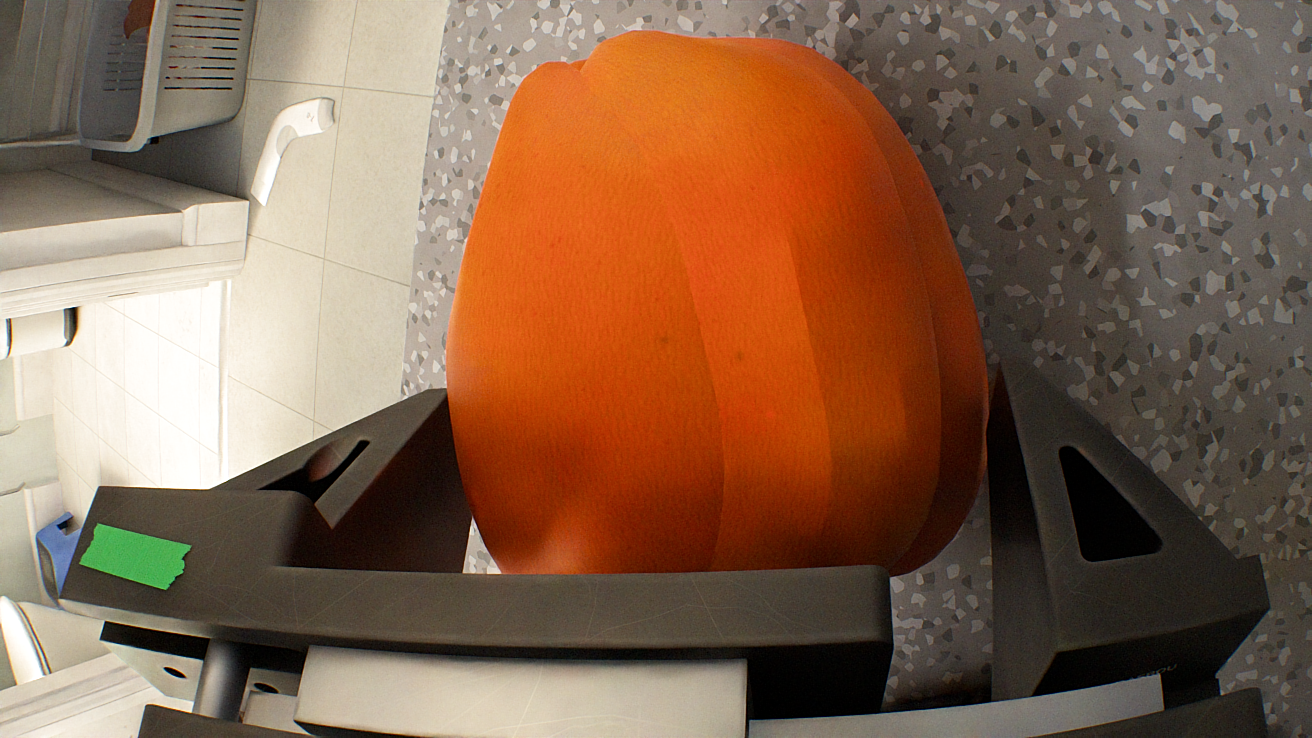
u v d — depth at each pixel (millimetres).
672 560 110
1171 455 135
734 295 101
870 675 75
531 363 108
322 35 1515
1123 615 90
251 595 82
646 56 110
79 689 1574
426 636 77
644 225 103
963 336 125
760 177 99
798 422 102
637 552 110
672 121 104
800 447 102
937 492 124
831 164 100
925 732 71
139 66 1671
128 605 83
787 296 99
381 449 114
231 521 88
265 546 86
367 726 74
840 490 102
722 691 72
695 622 74
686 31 172
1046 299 144
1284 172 115
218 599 82
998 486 123
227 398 1827
